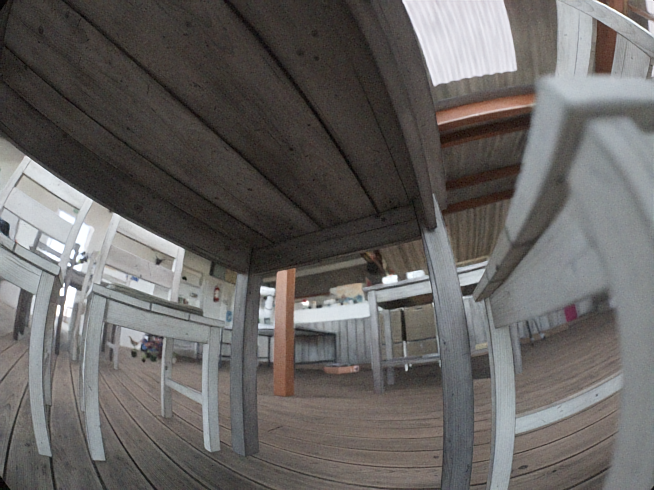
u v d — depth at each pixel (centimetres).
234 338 65.8
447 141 215.6
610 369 34.0
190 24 17.3
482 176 300.1
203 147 38.7
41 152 17.8
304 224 66.9
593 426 16.1
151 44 17.7
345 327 401.8
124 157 36.0
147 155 37.3
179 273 94.5
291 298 185.1
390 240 57.2
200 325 60.8
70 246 46.5
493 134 194.2
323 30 21.7
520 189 11.1
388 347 200.6
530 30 90.0
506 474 16.9
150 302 49.5
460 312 40.7
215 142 38.1
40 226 34.5
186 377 166.1
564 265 9.6
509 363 27.4
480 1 88.5
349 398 139.8
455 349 38.2
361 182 51.2
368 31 15.6
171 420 59.7
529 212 10.7
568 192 7.9
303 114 34.7
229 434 61.7
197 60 22.8
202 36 19.6
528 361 128.0
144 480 18.4
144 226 45.1
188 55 21.6
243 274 75.2
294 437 67.3
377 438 64.2
